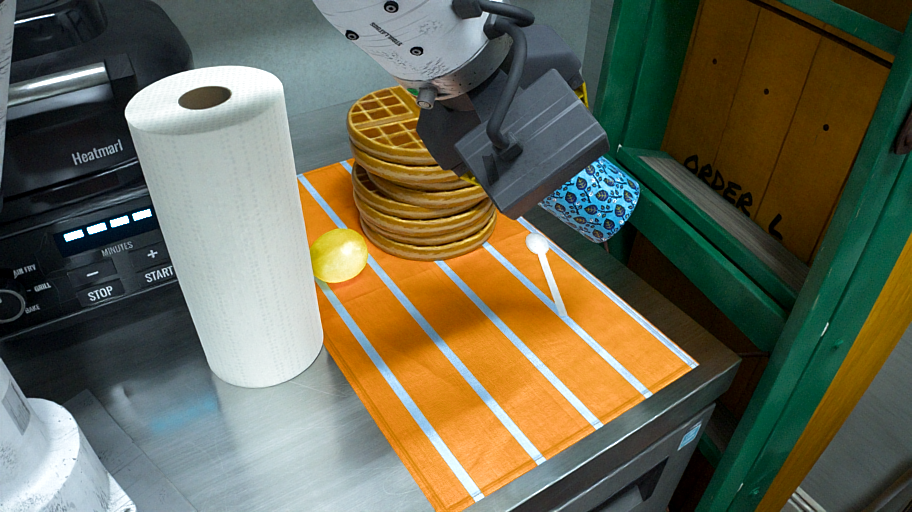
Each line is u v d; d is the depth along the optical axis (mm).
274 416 590
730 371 655
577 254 789
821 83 677
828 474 1258
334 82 1165
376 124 734
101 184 566
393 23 287
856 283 602
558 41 390
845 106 655
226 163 461
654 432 620
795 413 733
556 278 752
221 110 468
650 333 685
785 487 1081
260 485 533
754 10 740
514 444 573
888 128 475
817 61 675
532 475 549
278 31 1051
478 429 585
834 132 676
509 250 791
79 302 603
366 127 728
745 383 894
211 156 453
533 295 728
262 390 614
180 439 566
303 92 1141
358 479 542
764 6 657
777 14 646
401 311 703
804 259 754
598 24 1411
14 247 537
